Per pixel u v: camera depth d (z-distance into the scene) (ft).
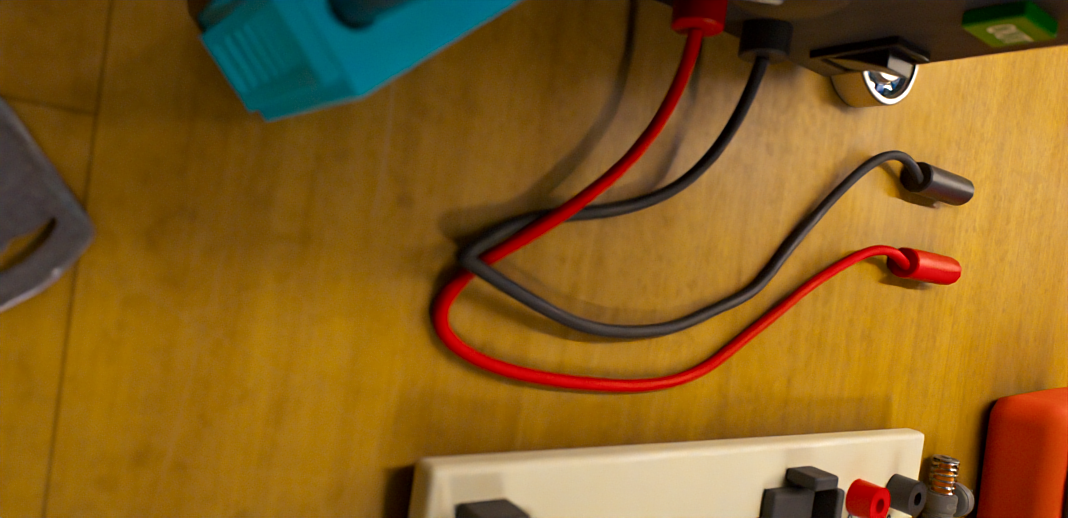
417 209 0.461
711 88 0.608
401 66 0.288
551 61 0.510
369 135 0.438
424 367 0.476
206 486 0.403
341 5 0.262
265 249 0.409
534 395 0.531
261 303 0.410
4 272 0.338
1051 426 0.911
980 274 0.935
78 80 0.349
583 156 0.535
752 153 0.647
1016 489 0.935
